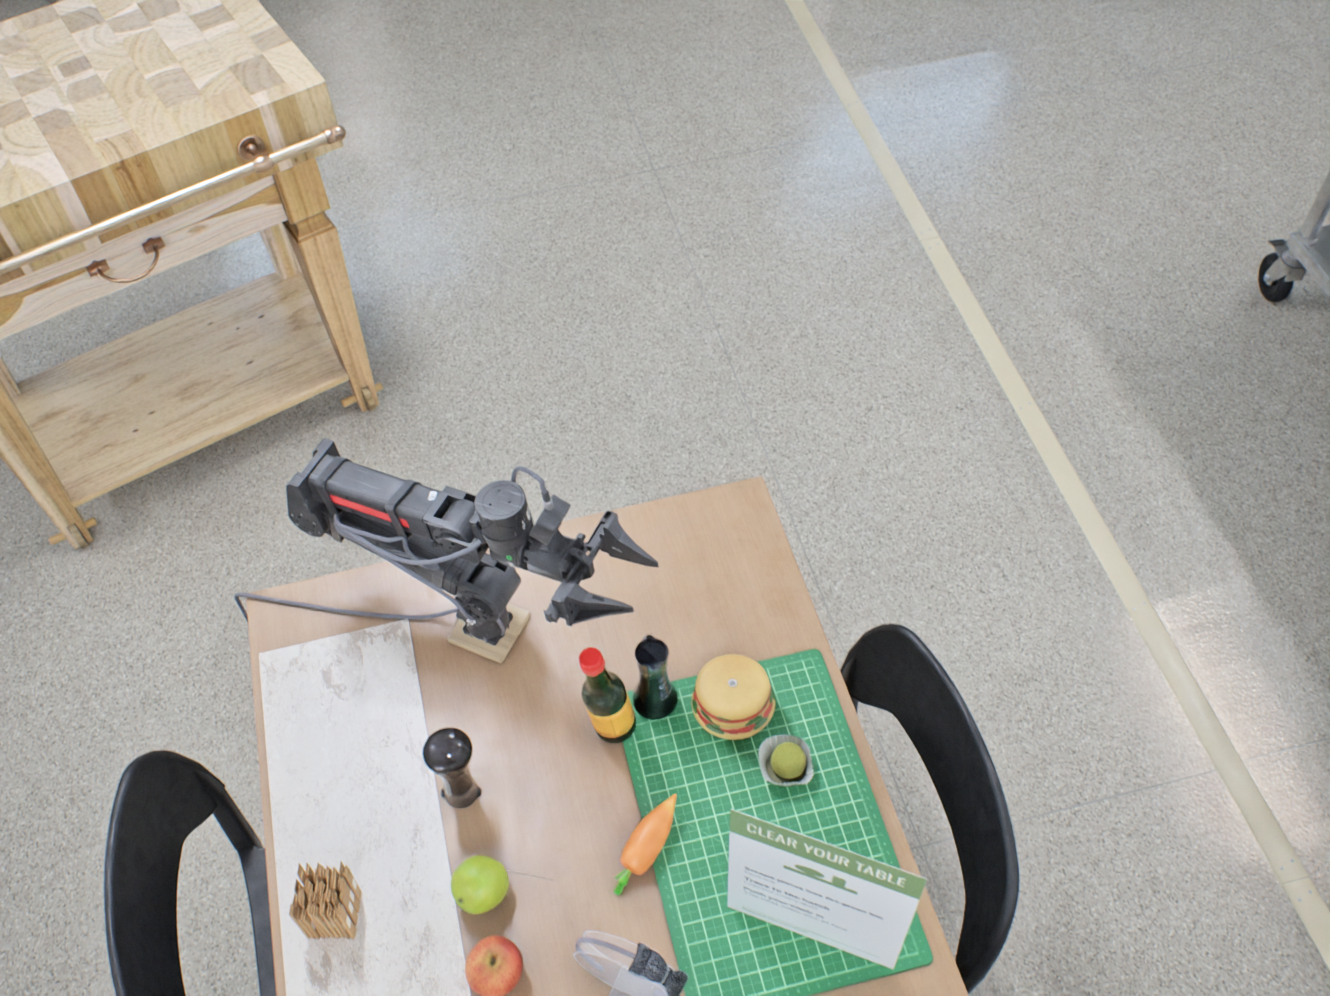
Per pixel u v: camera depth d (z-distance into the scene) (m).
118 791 1.637
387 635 1.826
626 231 3.417
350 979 1.538
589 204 3.489
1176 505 2.809
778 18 3.980
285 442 3.021
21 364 3.211
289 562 2.813
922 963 1.522
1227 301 3.173
